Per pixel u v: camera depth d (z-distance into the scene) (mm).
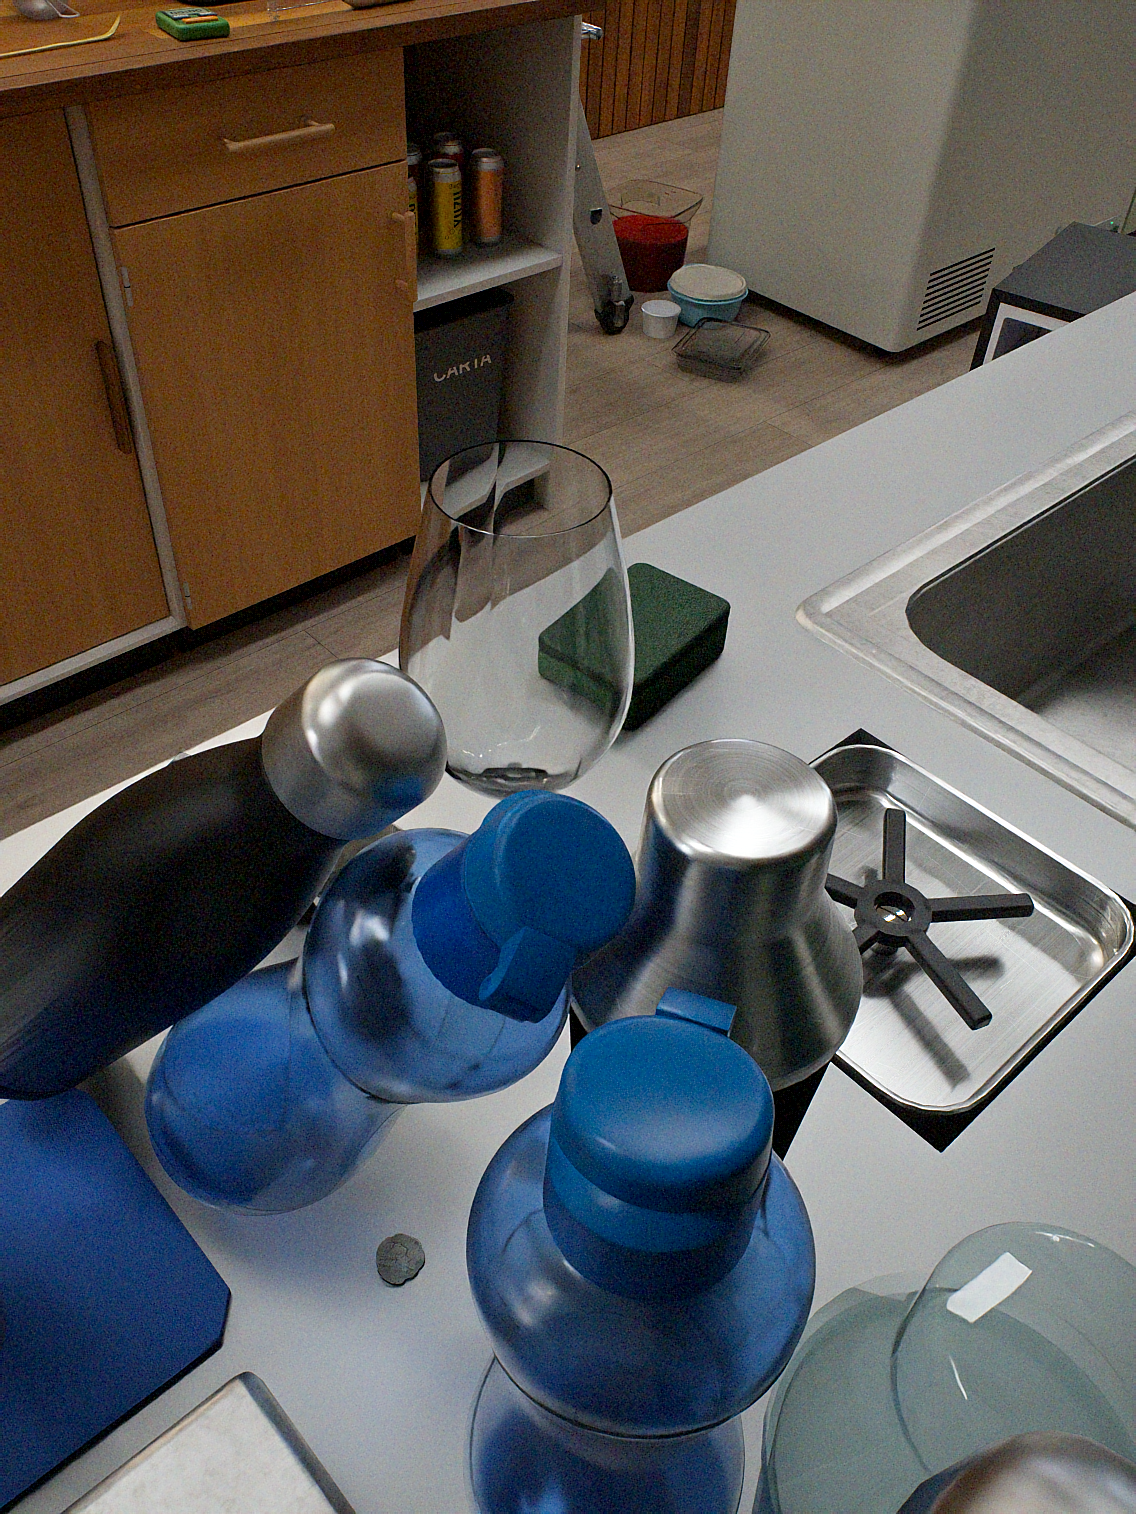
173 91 1532
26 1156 461
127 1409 399
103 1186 453
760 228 3063
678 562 766
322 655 2116
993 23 2518
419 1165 469
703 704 670
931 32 2539
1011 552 816
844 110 2758
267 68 1565
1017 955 588
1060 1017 528
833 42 2706
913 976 577
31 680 1880
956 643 826
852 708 673
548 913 296
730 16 4241
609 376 2905
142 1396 402
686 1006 255
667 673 652
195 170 1603
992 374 973
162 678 2054
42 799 1844
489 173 2059
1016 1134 490
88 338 1671
